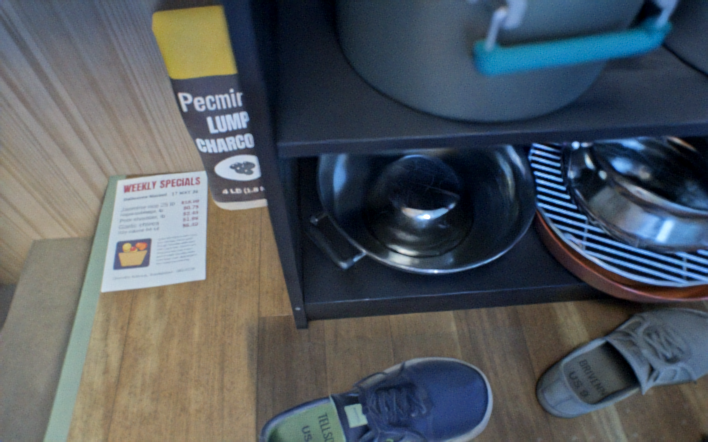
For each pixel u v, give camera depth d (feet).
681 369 1.997
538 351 2.196
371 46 1.201
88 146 2.528
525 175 2.101
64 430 1.991
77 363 2.145
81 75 2.150
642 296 1.877
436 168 2.128
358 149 1.245
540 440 1.987
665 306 2.323
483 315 2.291
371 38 1.182
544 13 0.963
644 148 2.204
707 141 2.117
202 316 2.276
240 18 0.883
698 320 2.146
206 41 1.838
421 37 1.074
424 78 1.162
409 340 2.221
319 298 2.032
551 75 1.120
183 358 2.164
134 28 1.973
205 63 1.893
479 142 1.259
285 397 2.075
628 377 2.066
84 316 2.268
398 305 2.194
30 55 2.045
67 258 3.145
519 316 2.289
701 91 1.326
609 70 1.373
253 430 2.000
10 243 3.240
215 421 2.018
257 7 0.994
